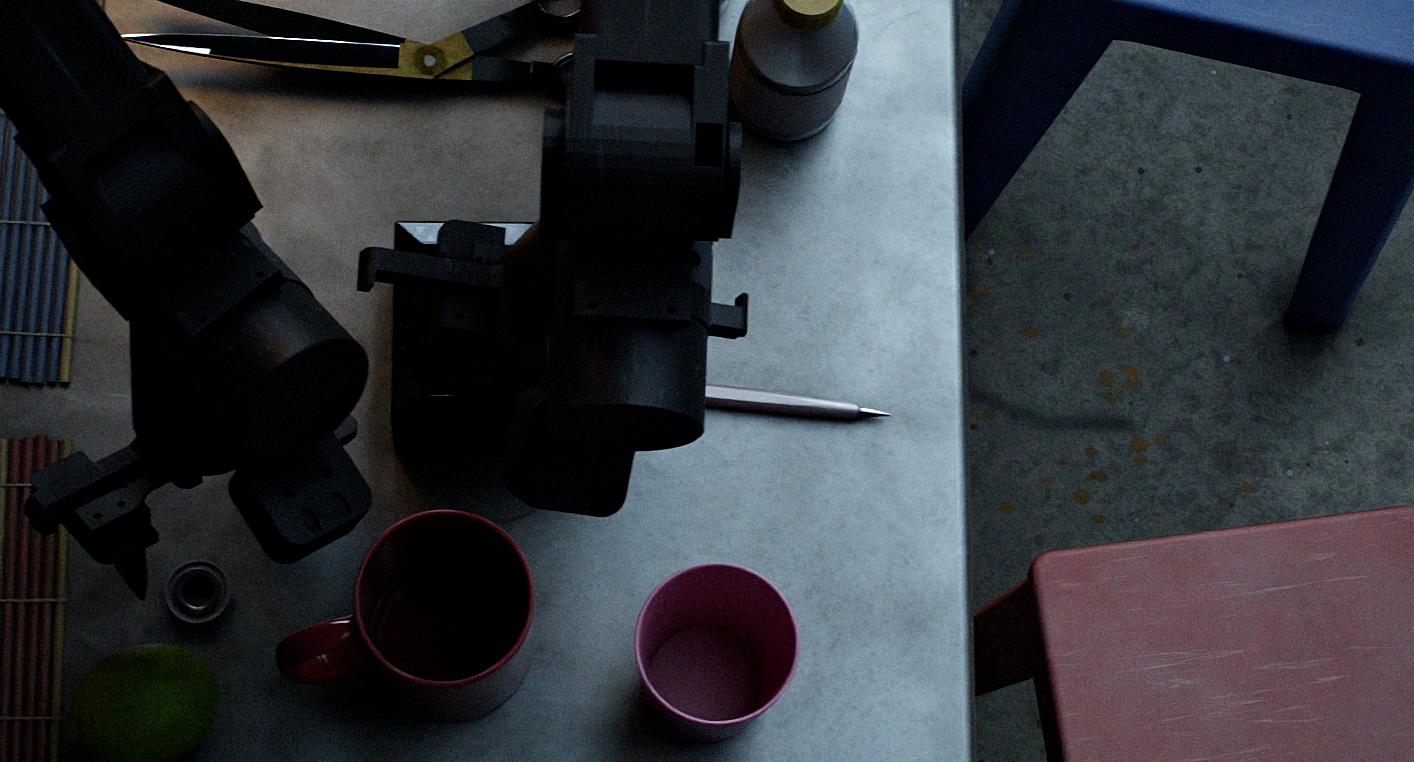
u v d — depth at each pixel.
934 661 1.539
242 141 1.589
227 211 1.323
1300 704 1.836
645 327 1.240
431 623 1.526
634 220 1.201
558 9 1.618
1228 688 1.836
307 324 1.320
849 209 1.599
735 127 1.211
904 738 1.529
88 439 1.544
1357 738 1.833
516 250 1.341
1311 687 1.839
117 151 1.288
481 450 1.544
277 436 1.334
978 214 2.295
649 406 1.232
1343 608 1.853
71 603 1.522
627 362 1.235
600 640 1.533
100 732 1.457
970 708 1.536
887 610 1.545
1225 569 1.855
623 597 1.539
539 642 1.531
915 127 1.613
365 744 1.512
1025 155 2.188
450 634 1.525
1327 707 1.837
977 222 2.309
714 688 1.526
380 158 1.591
